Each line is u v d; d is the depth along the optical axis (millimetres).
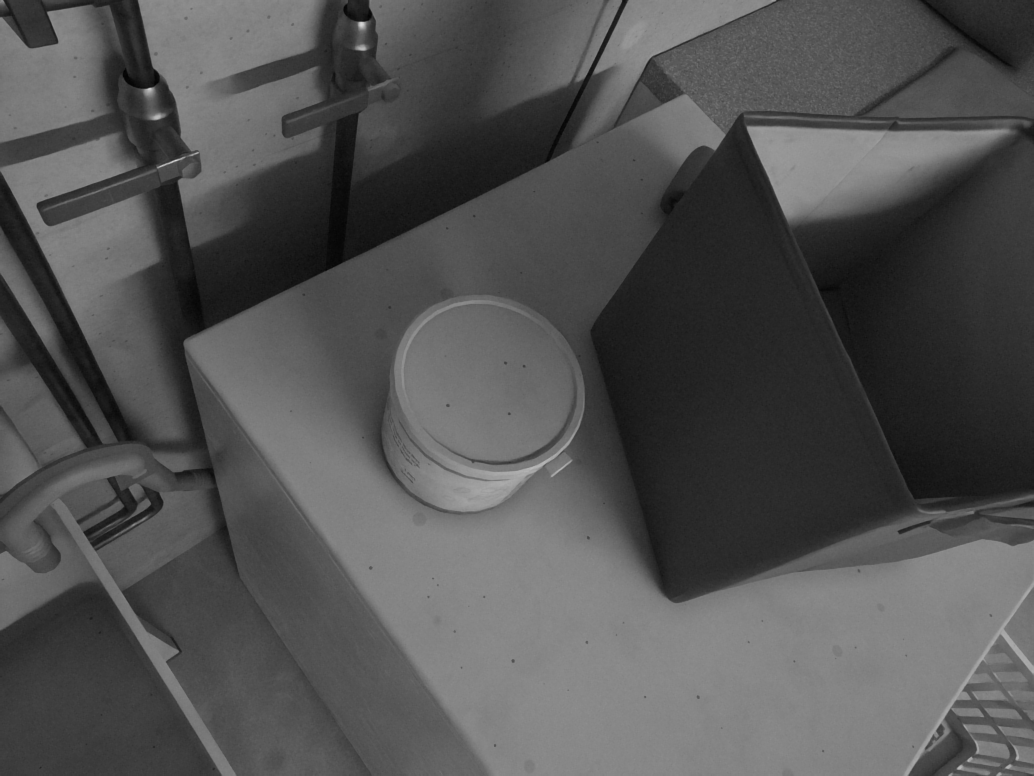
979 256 616
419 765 795
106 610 869
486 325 561
